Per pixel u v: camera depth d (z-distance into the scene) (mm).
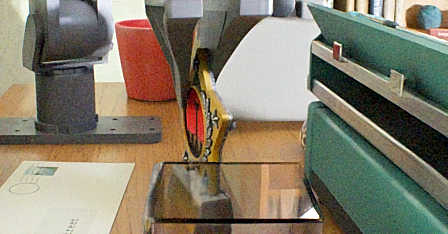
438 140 335
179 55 405
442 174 282
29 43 599
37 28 578
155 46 775
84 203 478
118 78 1772
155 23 443
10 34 1022
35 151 602
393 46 324
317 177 473
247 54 654
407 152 318
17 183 514
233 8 370
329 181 432
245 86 663
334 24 426
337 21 413
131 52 785
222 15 392
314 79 493
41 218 448
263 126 700
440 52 261
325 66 494
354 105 410
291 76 663
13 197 484
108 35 605
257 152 610
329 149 431
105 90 867
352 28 385
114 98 821
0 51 945
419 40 286
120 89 874
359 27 368
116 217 457
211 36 422
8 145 618
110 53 1750
